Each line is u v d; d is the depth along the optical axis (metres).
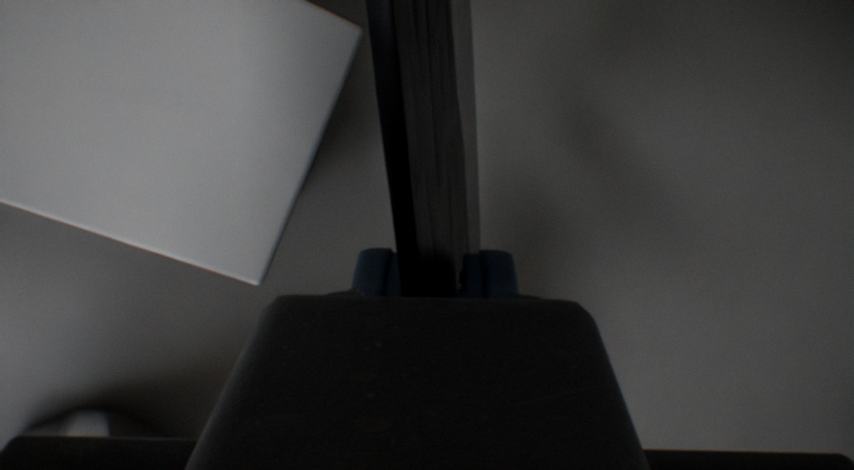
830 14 0.320
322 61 0.180
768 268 0.342
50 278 0.253
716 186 0.323
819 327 0.359
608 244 0.314
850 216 0.349
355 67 0.267
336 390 0.056
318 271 0.280
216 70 0.173
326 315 0.067
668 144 0.311
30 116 0.164
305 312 0.067
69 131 0.167
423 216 0.130
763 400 0.359
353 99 0.269
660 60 0.301
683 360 0.339
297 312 0.067
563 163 0.299
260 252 0.186
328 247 0.279
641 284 0.323
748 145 0.323
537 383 0.057
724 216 0.328
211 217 0.180
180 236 0.179
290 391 0.056
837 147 0.337
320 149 0.270
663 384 0.339
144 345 0.267
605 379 0.058
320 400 0.055
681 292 0.331
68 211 0.171
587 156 0.302
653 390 0.338
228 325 0.274
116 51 0.166
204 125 0.175
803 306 0.353
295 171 0.184
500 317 0.067
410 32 0.112
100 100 0.168
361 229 0.281
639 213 0.315
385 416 0.053
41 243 0.250
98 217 0.173
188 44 0.170
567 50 0.289
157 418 0.275
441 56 0.137
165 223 0.178
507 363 0.060
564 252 0.309
